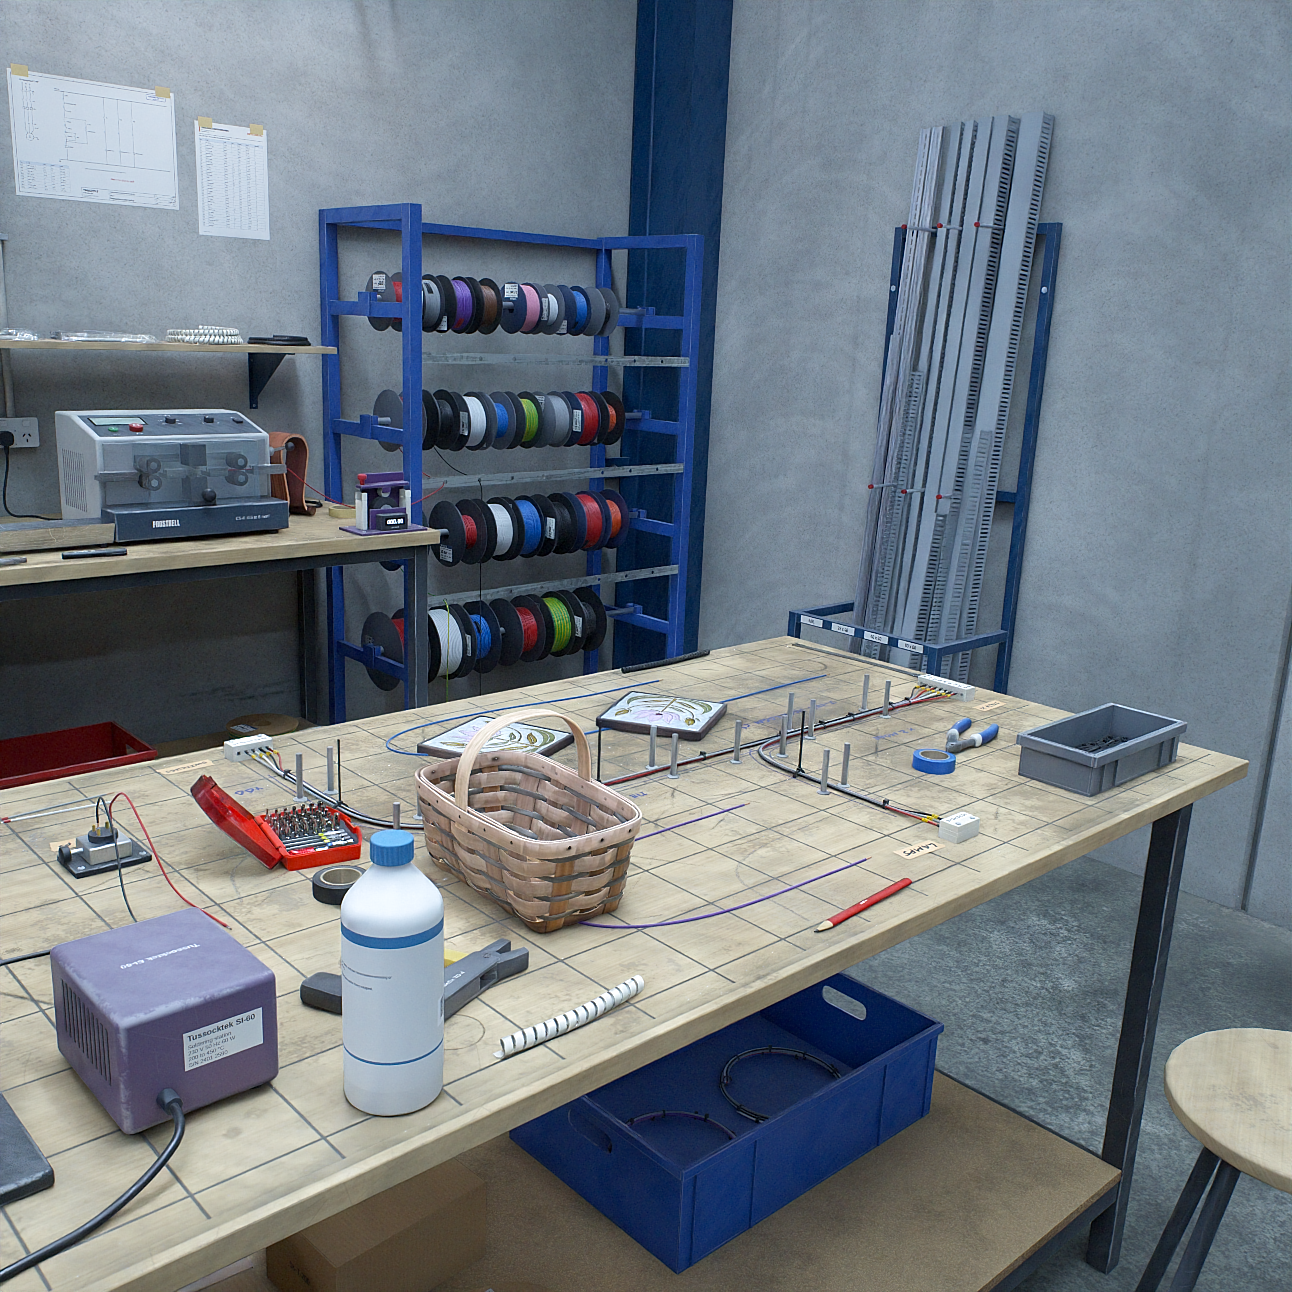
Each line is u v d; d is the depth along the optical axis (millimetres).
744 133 4297
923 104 3772
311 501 3771
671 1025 1084
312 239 3751
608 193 4448
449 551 3990
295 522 3433
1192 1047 1495
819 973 1213
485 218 4134
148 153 3389
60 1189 852
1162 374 3353
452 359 3583
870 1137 2009
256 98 3552
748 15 4214
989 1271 1769
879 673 2237
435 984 938
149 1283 787
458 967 1122
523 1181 1912
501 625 4225
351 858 1382
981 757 1812
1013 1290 2008
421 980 924
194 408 3622
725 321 4482
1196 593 3367
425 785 1317
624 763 1723
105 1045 897
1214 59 3147
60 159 3248
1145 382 3390
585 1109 1834
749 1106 2112
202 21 3411
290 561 3162
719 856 1435
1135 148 3323
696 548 4700
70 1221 823
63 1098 950
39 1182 846
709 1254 1778
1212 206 3199
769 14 4149
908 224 3822
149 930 1001
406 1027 926
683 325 4193
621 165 4460
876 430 4064
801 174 4143
